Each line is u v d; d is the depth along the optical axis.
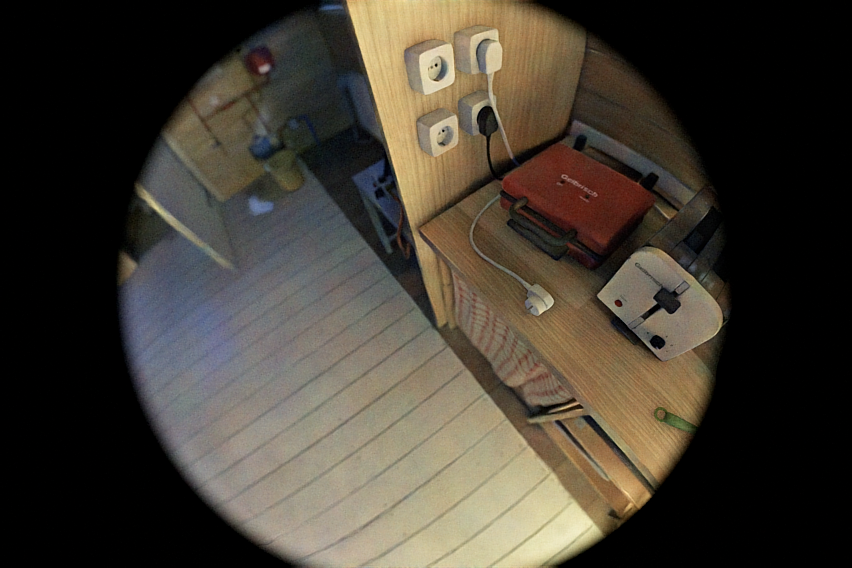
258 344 1.449
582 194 0.513
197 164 1.867
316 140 2.275
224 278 1.733
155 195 1.150
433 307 1.117
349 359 1.334
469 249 0.613
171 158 1.611
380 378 1.266
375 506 1.009
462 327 1.180
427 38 0.375
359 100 1.749
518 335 0.524
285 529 0.989
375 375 1.276
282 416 1.239
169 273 1.866
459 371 1.229
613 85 0.573
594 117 0.678
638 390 0.421
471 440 1.085
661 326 0.390
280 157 2.001
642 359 0.444
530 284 0.549
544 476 0.977
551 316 0.510
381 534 0.954
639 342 0.459
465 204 0.681
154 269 1.931
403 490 1.027
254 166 2.166
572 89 0.653
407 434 1.132
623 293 0.432
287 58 1.737
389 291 1.489
